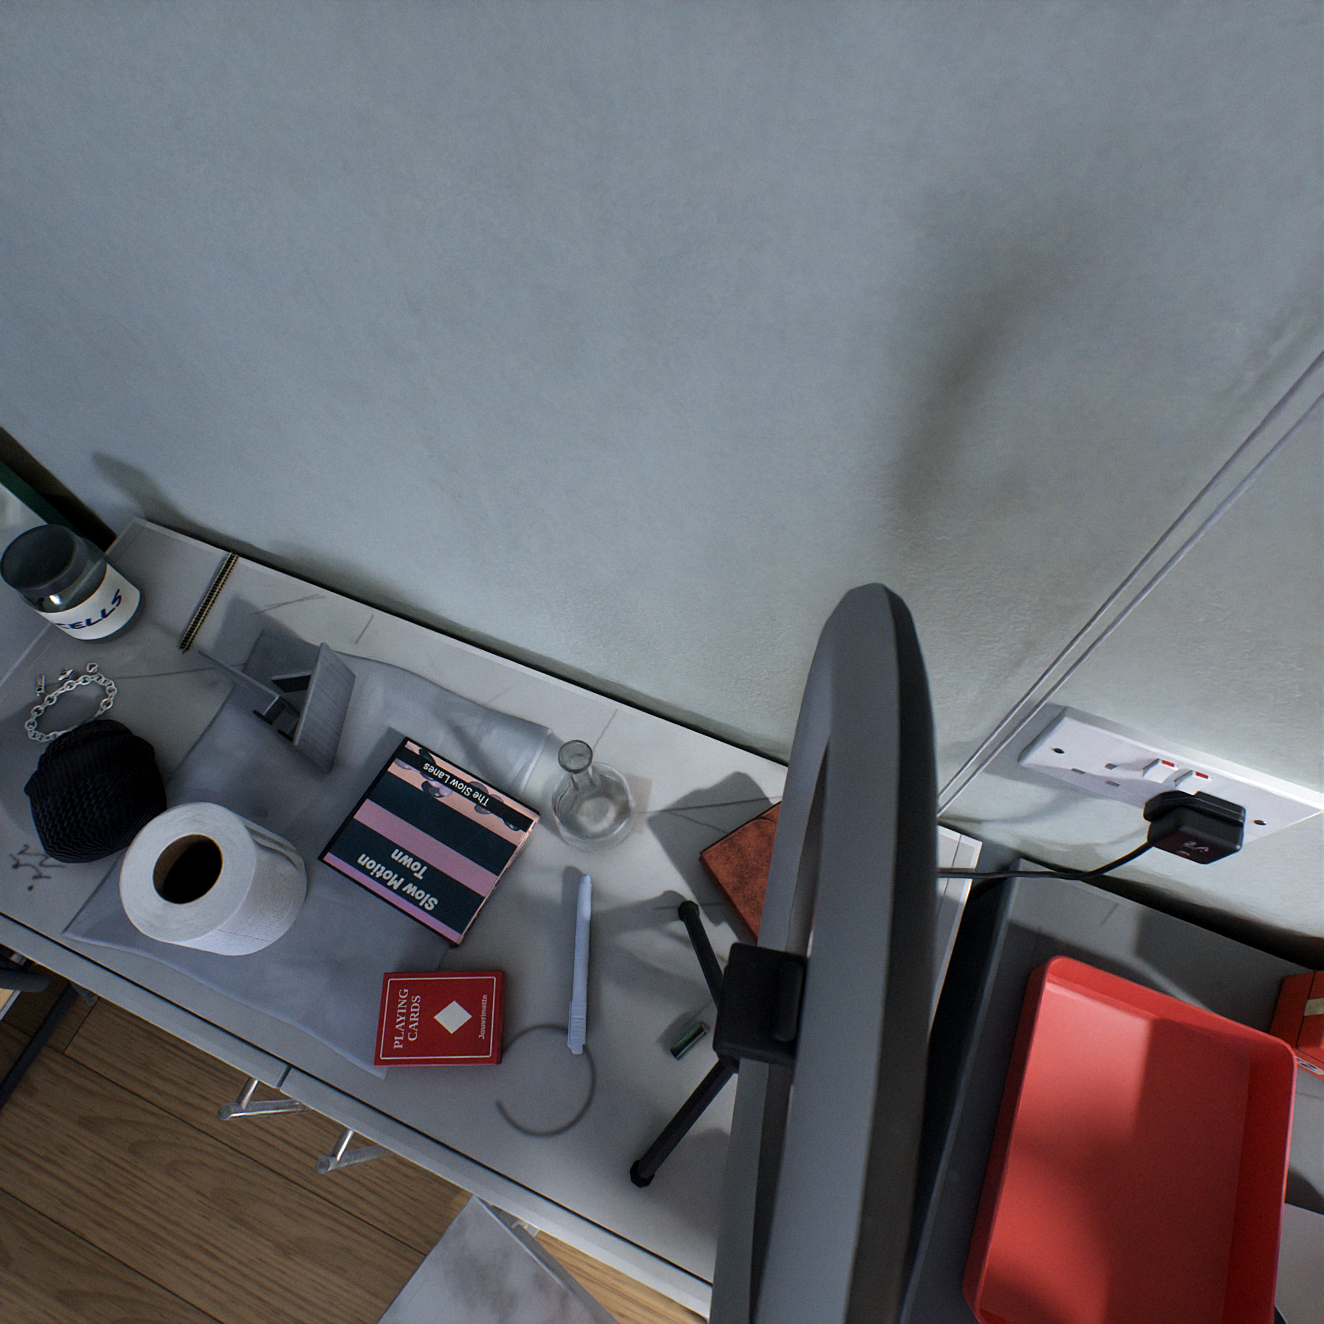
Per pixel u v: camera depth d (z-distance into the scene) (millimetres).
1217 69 228
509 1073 659
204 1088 1394
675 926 701
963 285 312
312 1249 1293
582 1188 625
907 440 388
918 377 355
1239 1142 616
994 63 248
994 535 419
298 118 371
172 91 387
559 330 419
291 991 690
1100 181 263
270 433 645
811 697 315
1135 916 690
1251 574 374
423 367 492
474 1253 688
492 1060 646
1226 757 501
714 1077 589
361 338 492
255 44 347
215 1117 1375
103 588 790
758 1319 155
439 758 758
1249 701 449
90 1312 1270
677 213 334
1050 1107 633
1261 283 270
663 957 691
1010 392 343
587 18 284
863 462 412
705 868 709
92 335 626
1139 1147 620
